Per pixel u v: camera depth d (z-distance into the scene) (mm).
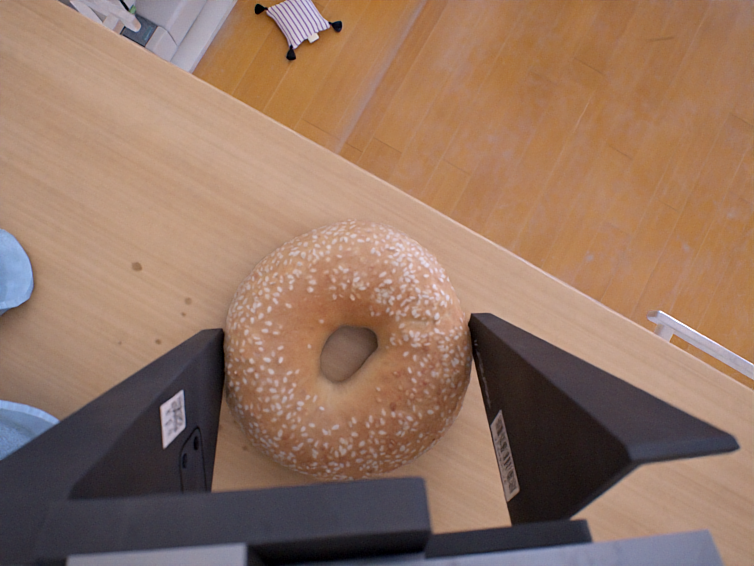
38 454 82
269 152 181
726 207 1096
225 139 180
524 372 121
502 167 1065
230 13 1043
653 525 184
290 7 1021
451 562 66
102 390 173
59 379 172
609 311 187
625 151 1087
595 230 1072
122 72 179
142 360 174
